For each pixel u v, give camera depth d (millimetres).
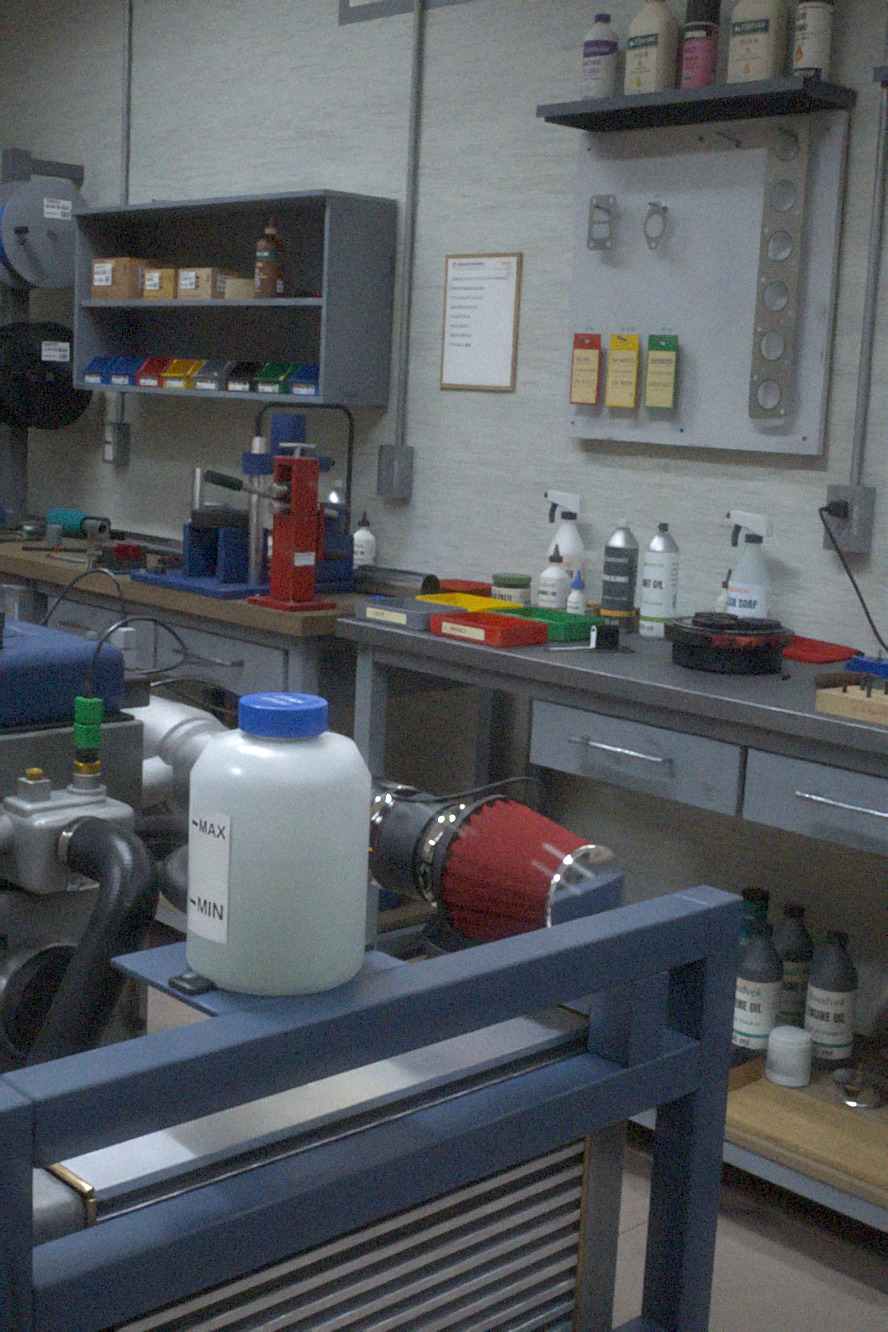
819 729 2476
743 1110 2727
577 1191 1259
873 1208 2511
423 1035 1045
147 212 4364
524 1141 1129
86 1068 895
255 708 1016
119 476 4870
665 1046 1241
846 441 3109
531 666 2891
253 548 3552
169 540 4610
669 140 3301
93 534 4698
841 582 3140
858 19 3021
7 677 1349
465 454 3835
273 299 3980
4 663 1348
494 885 1250
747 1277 2627
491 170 3708
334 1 4041
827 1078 2919
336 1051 995
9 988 1317
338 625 3255
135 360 4559
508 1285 1223
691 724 2693
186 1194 981
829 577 3158
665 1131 1288
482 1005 1079
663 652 3029
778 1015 2988
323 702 1037
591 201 3421
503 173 3683
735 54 3124
